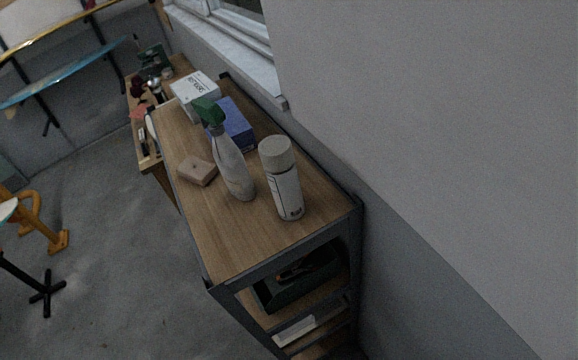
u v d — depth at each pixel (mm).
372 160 514
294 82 654
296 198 605
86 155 3368
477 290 387
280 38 603
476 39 230
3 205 1540
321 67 515
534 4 167
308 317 1159
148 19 3057
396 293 684
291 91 696
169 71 2115
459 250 393
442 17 250
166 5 2114
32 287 1898
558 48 167
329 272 871
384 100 403
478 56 237
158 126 1039
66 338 1743
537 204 243
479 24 219
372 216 618
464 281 409
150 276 2022
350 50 414
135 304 1878
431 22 265
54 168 3345
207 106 544
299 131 778
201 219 699
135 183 2784
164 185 1561
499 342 376
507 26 196
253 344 1588
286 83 699
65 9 2545
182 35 1946
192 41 1667
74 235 2446
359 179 594
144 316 1806
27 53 2576
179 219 2356
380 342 1038
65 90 3026
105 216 2543
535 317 291
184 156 882
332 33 431
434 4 250
